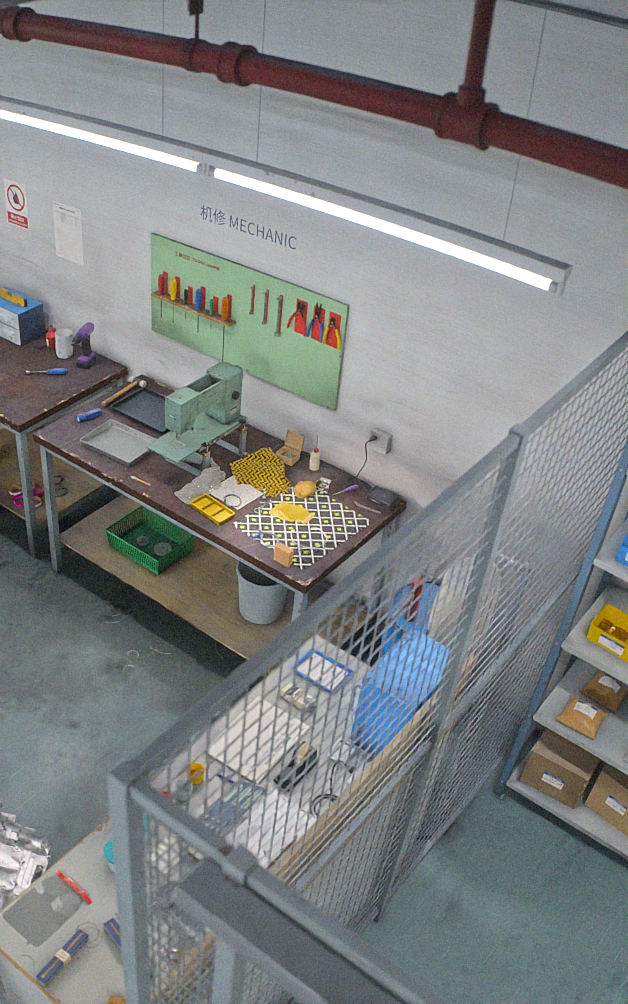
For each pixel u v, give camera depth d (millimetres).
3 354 5084
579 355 3299
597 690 3783
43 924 2699
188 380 4761
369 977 1272
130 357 4962
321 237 3777
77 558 5211
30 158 4648
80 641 4769
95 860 2854
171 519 4192
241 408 4616
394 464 4161
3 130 4664
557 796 3953
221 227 4092
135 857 1606
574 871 3858
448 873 3858
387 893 3549
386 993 1244
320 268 3864
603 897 3768
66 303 5074
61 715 4431
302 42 3334
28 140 4586
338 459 4369
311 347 4101
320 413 4294
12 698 4499
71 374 4933
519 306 3358
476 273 3403
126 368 4984
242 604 4559
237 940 1316
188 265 4320
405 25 3039
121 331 4900
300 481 4292
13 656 4691
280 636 1686
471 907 3746
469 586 2458
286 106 3539
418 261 3540
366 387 4040
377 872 3510
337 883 3098
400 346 3810
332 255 3789
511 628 3206
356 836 2979
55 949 2645
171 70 3793
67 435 4529
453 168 3233
